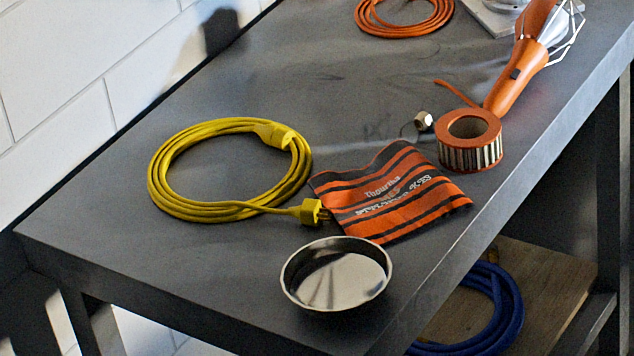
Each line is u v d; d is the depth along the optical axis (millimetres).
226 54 2305
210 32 2302
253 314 1755
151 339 2319
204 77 2246
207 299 1782
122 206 1958
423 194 1929
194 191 1983
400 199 1926
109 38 2064
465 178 1987
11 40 1867
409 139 2075
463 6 2401
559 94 2162
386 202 1928
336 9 2417
